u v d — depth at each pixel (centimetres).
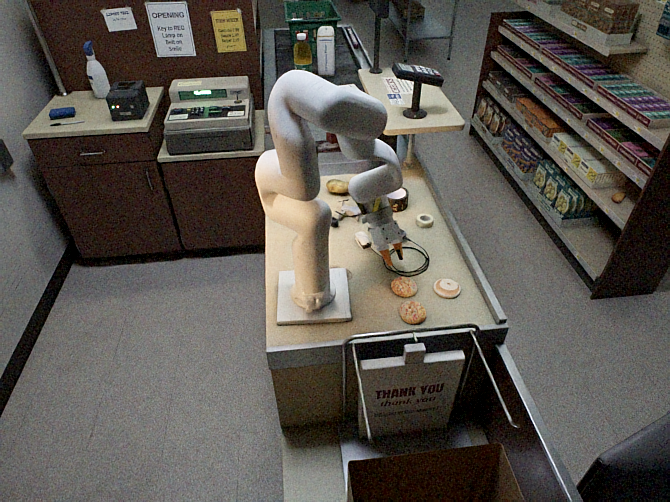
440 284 133.9
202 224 258.4
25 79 242.9
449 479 101.0
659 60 228.8
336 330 122.6
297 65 243.2
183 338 231.3
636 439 113.3
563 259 273.0
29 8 222.0
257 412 199.9
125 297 253.4
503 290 254.2
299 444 136.7
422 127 164.9
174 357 222.5
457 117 170.5
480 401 140.2
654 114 211.1
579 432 191.4
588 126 250.5
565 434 190.8
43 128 217.9
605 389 206.6
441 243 149.6
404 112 172.4
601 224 272.0
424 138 391.9
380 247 129.2
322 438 138.0
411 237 152.1
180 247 266.9
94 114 229.2
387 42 595.2
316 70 272.4
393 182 119.3
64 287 259.9
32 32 253.8
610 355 220.5
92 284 261.5
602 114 255.0
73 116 226.5
